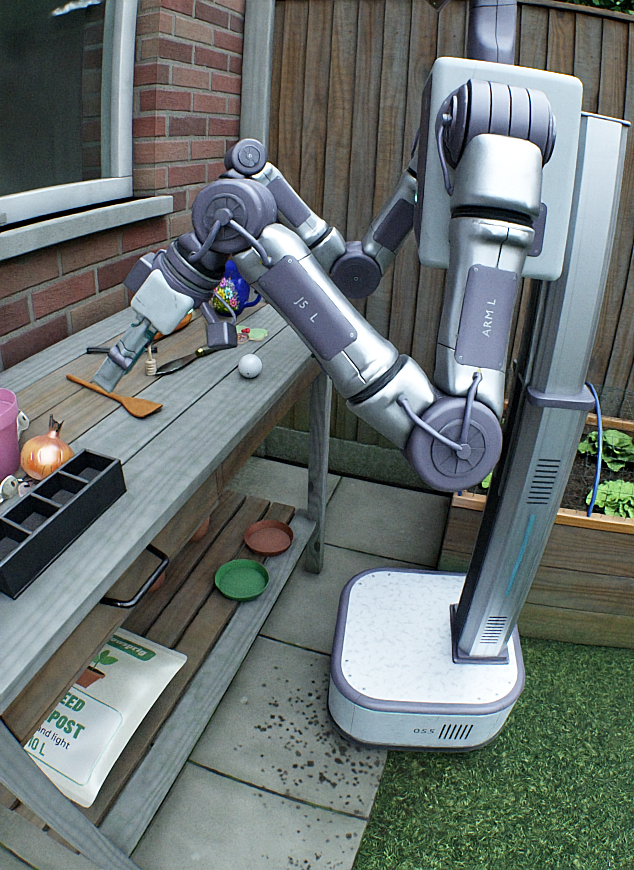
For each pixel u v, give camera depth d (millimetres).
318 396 1377
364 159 1689
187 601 1215
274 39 1599
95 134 1339
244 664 1291
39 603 450
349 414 2078
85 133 1346
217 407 860
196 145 1498
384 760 1040
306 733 1105
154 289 485
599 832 799
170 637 1104
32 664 388
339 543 1781
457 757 1043
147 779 762
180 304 491
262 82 1637
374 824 880
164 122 1315
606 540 1200
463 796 940
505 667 1026
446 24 1432
